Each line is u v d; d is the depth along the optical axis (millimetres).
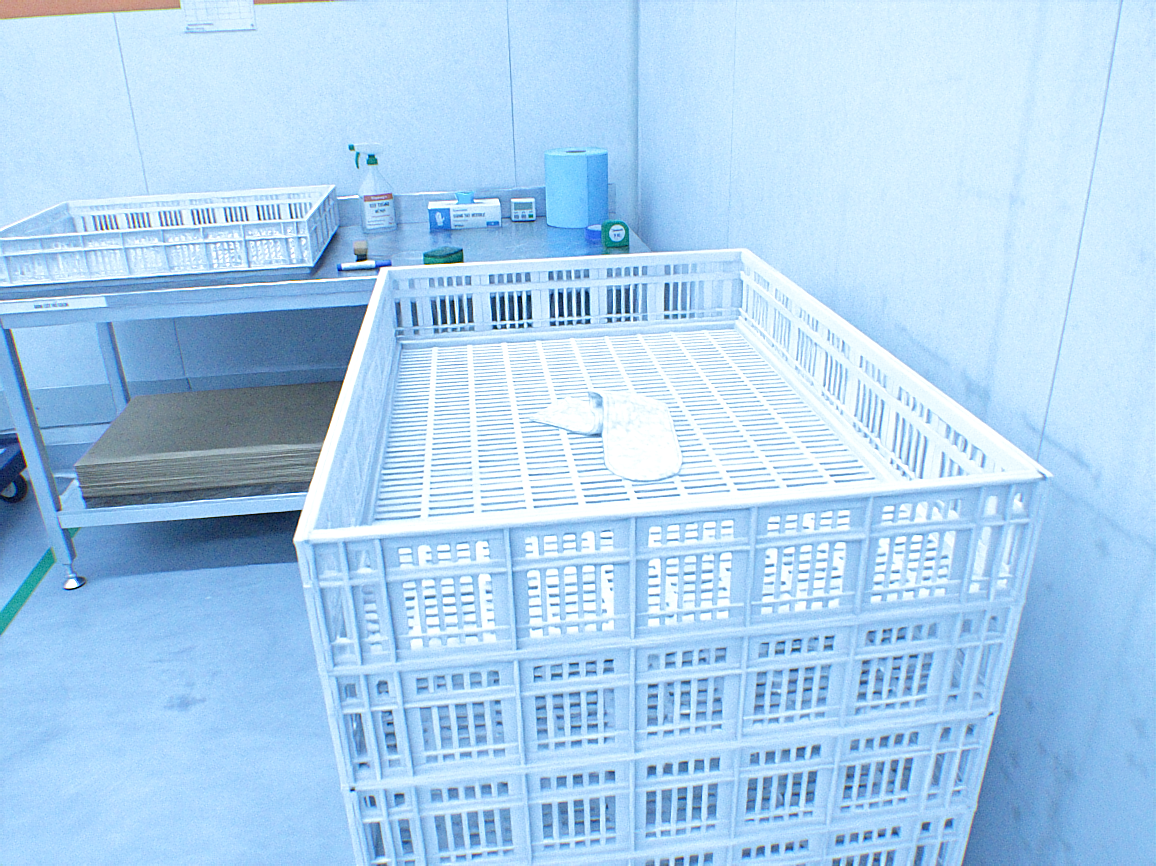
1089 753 847
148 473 2382
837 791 790
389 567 638
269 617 2277
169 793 1735
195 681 2049
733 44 1797
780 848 811
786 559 800
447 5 2628
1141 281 737
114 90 2600
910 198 1127
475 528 625
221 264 2280
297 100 2681
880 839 826
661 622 688
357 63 2661
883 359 923
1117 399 779
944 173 1040
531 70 2733
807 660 719
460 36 2668
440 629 665
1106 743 821
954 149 1013
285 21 2588
